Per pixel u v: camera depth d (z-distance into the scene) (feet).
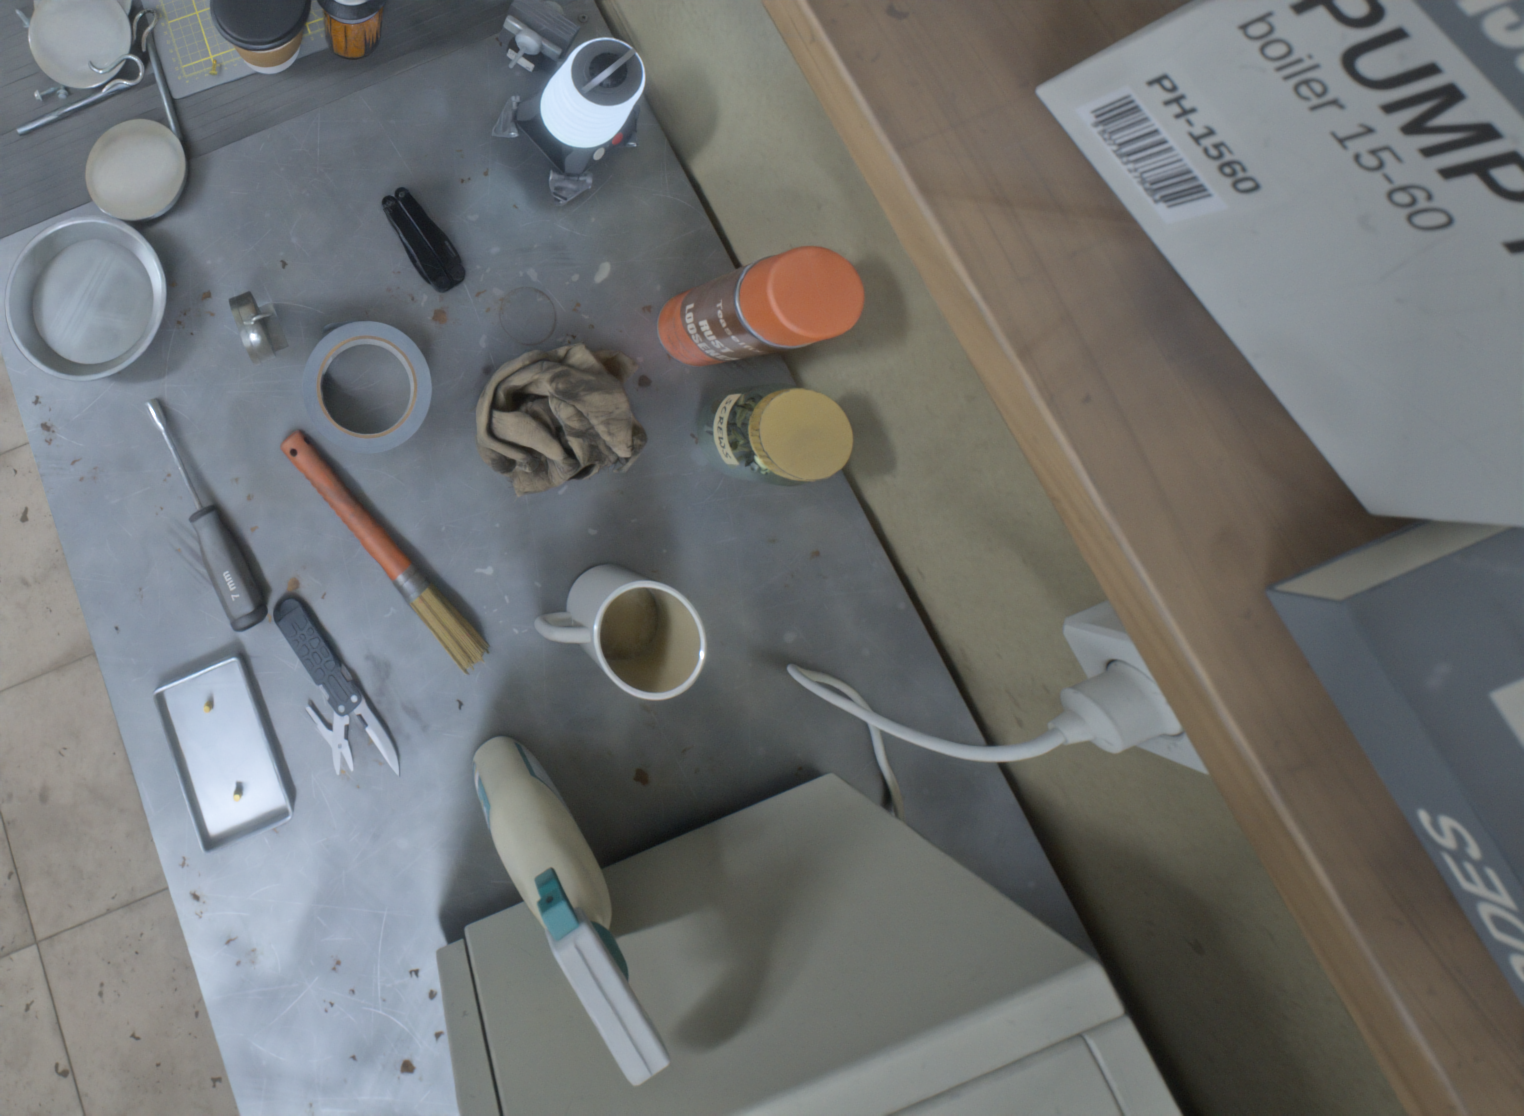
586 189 2.601
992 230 0.777
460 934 2.217
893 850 1.828
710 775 2.248
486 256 2.583
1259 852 0.704
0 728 5.120
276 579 2.437
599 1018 1.418
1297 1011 1.629
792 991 1.583
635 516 2.396
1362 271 0.626
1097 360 0.747
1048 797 2.118
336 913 2.250
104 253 2.636
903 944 1.585
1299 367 0.699
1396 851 0.657
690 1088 1.473
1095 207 0.774
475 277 2.572
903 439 2.123
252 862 2.291
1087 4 0.814
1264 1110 1.816
